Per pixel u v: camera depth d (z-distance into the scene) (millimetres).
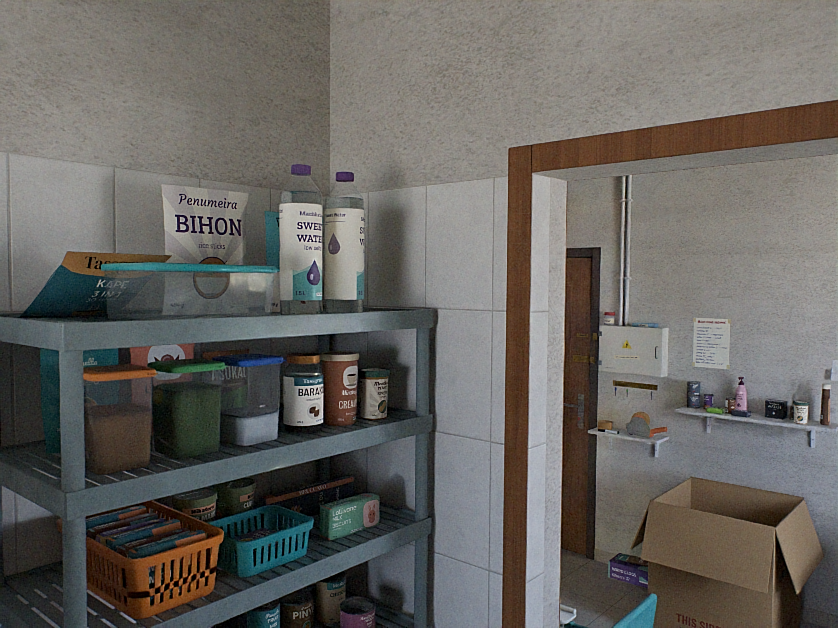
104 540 1251
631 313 4424
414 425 1594
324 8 1855
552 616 1611
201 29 1579
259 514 1500
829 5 1105
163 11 1508
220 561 1359
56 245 1357
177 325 1130
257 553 1328
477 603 1604
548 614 1596
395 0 1714
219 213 1480
